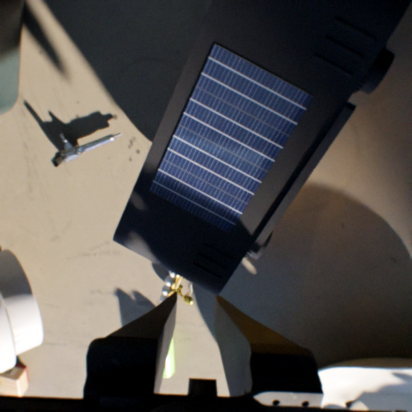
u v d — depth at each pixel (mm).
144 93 274
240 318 233
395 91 239
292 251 302
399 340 316
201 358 373
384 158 257
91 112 289
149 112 279
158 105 275
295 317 328
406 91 238
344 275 301
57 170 317
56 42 272
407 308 301
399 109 243
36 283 378
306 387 191
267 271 315
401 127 247
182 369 385
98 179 312
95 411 193
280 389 189
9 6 241
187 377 389
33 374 442
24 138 311
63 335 402
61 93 288
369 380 336
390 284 296
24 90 293
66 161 303
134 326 211
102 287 362
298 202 284
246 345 206
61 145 306
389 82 238
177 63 260
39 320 326
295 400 190
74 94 286
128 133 290
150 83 270
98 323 383
